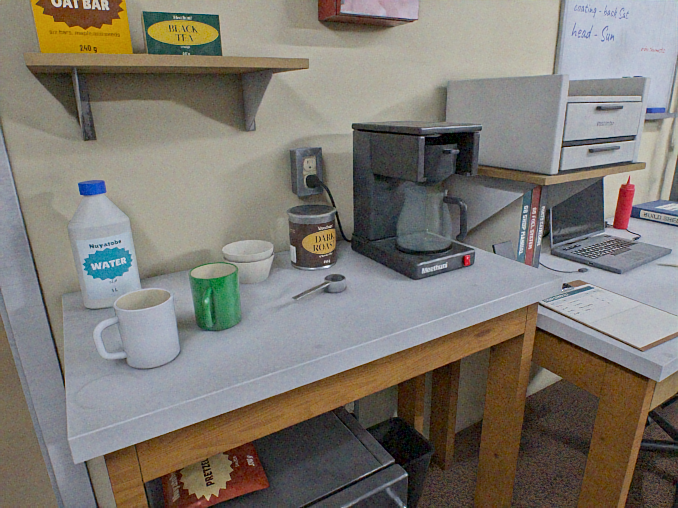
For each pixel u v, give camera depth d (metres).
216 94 0.983
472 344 0.910
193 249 1.048
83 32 0.736
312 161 1.093
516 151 1.114
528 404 1.935
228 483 0.862
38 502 1.490
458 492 1.508
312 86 1.091
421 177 0.901
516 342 1.020
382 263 1.046
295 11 1.022
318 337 0.738
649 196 2.077
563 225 1.513
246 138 1.043
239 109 1.017
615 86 1.213
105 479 1.086
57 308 0.933
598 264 1.366
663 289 1.210
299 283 0.957
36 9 0.693
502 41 1.363
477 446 1.708
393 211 1.088
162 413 0.572
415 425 1.442
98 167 0.904
